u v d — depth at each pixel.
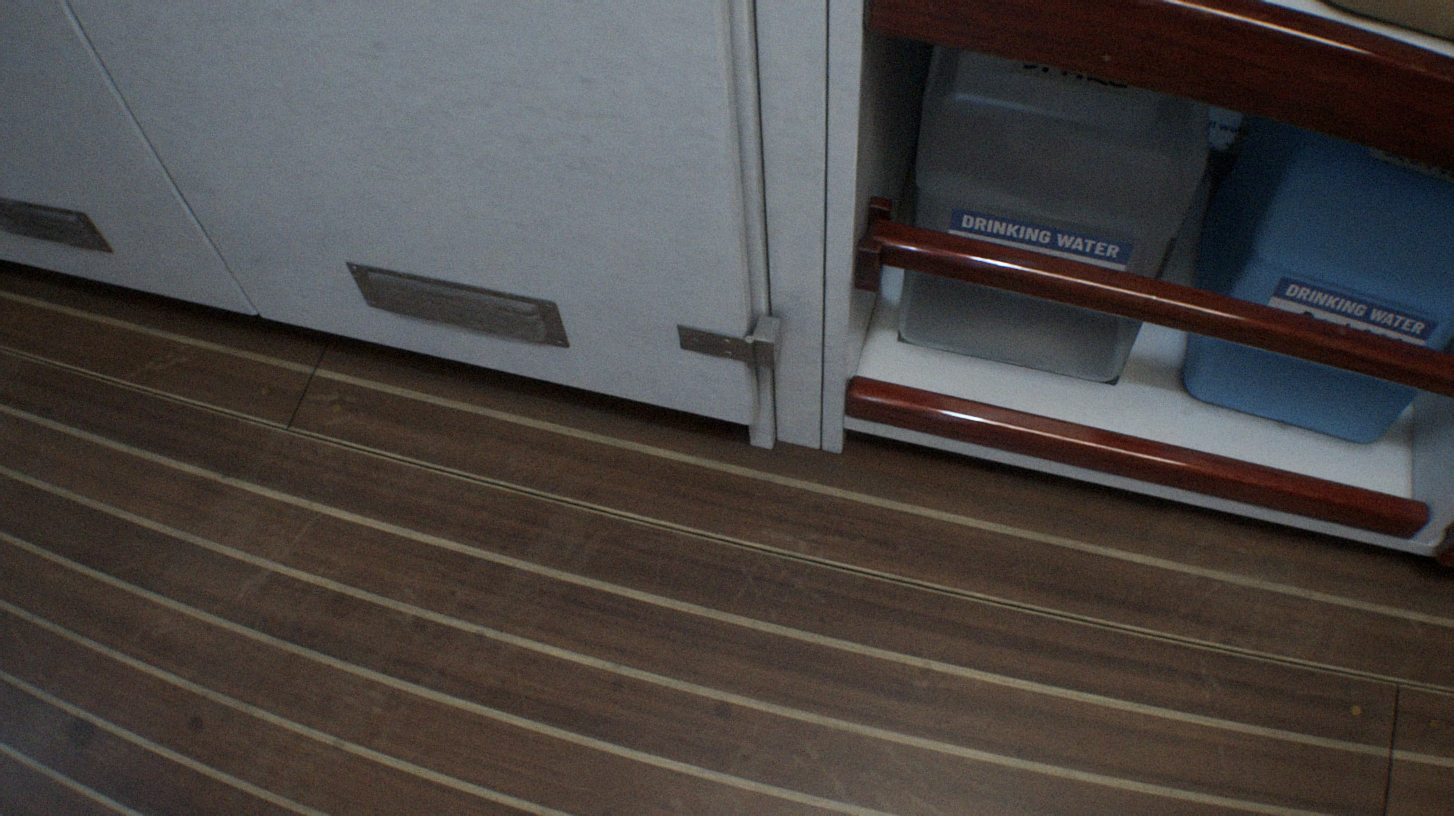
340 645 0.962
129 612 0.980
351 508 1.023
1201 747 0.889
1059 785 0.883
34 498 1.040
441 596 0.981
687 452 1.037
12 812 0.886
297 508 1.025
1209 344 0.892
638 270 0.801
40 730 0.925
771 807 0.888
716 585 0.978
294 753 0.917
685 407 0.961
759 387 0.942
